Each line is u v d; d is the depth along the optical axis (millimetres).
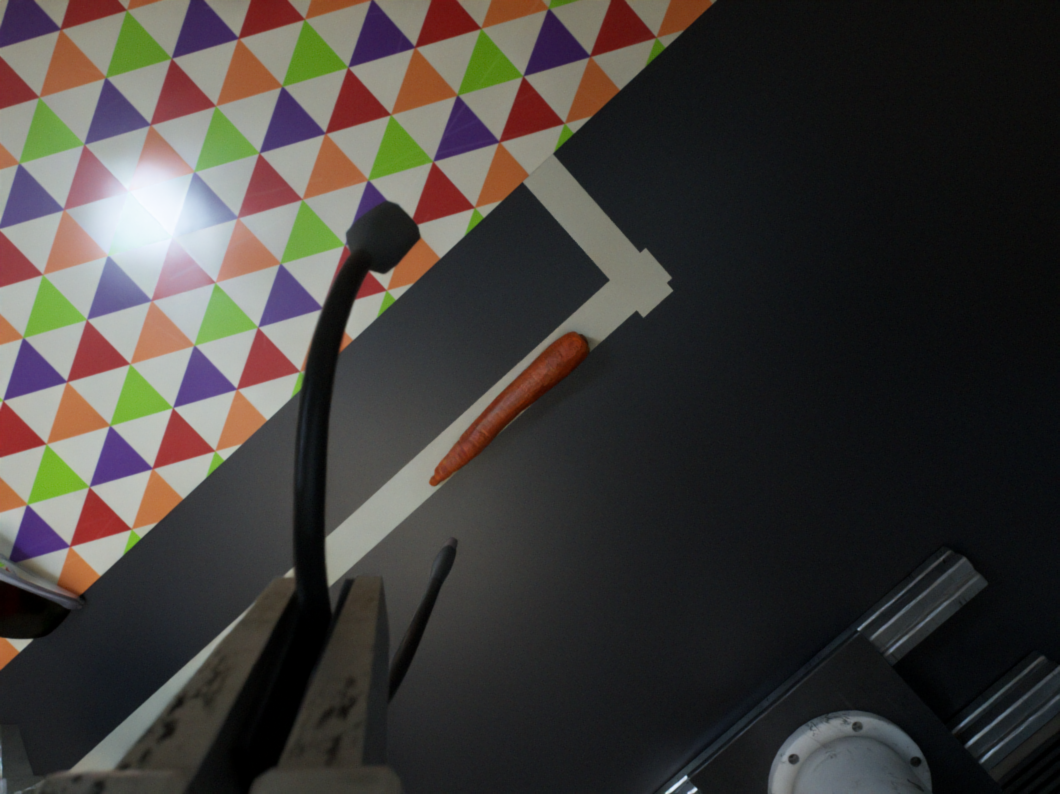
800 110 520
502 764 566
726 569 553
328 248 525
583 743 565
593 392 538
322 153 518
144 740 79
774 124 521
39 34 508
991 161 525
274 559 548
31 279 524
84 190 519
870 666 523
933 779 532
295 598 107
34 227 521
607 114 519
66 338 529
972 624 559
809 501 548
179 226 522
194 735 80
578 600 554
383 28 510
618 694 561
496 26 511
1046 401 543
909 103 521
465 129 518
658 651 558
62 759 561
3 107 512
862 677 524
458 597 552
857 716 517
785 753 519
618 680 560
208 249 524
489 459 542
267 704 91
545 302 531
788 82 518
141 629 552
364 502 544
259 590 550
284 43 510
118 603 550
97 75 511
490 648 556
